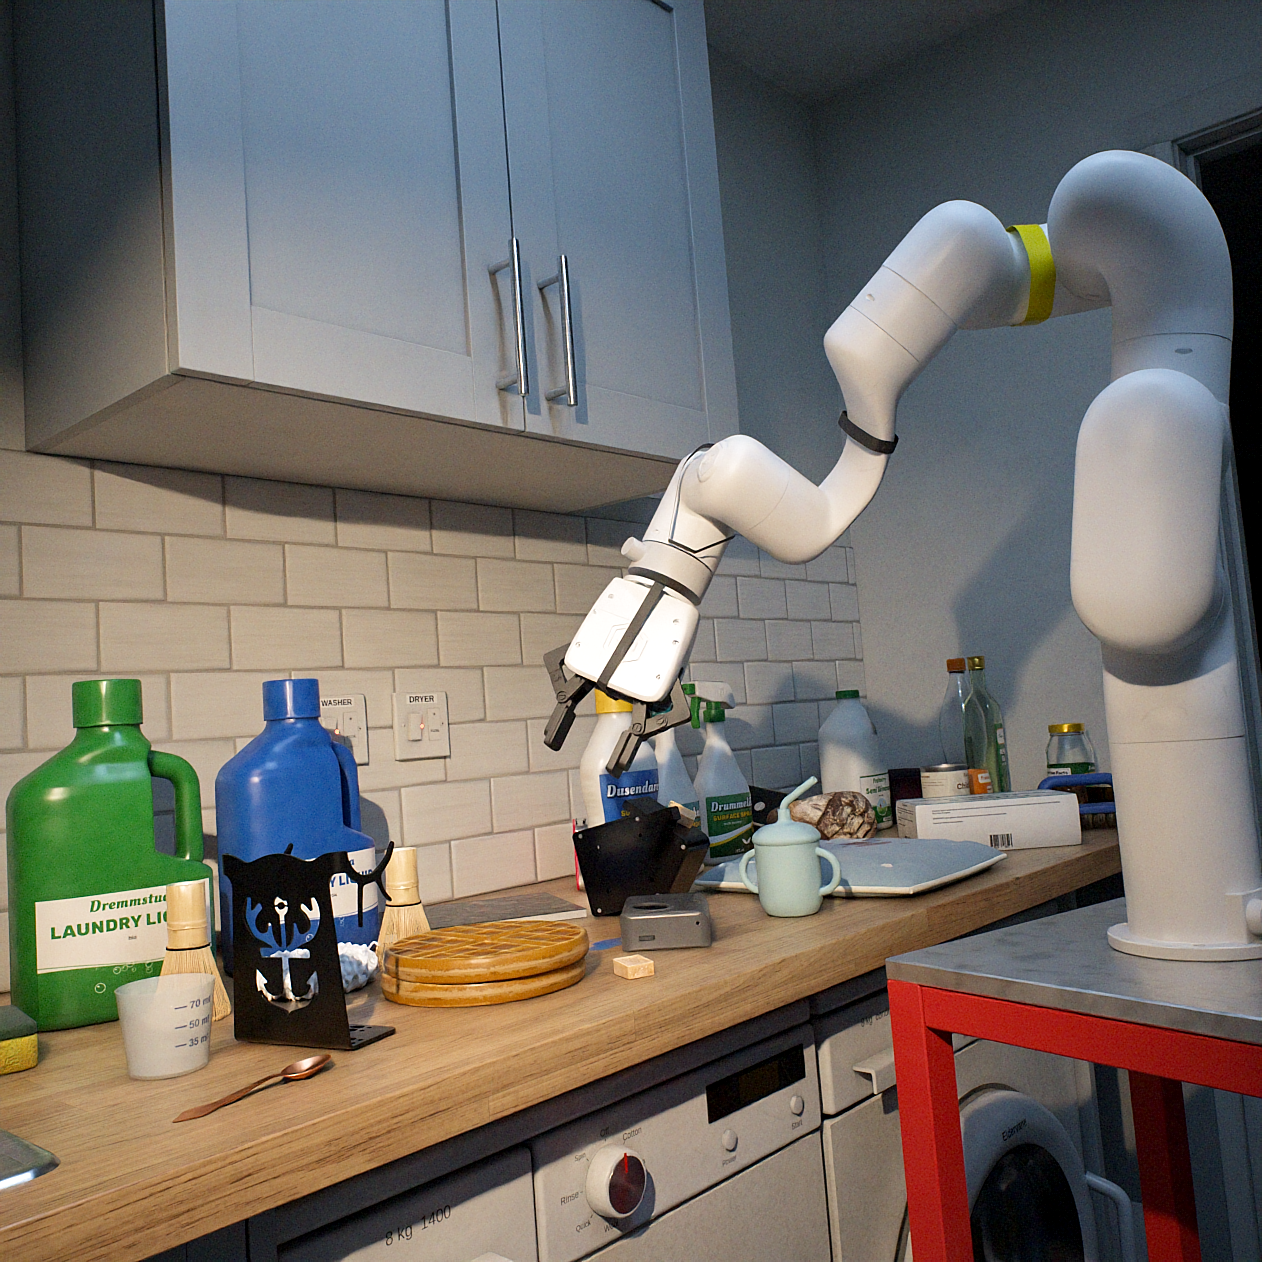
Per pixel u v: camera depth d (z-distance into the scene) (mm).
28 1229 558
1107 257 882
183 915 950
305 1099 716
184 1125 683
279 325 1058
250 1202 641
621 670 1041
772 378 2247
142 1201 598
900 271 954
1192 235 851
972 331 2220
